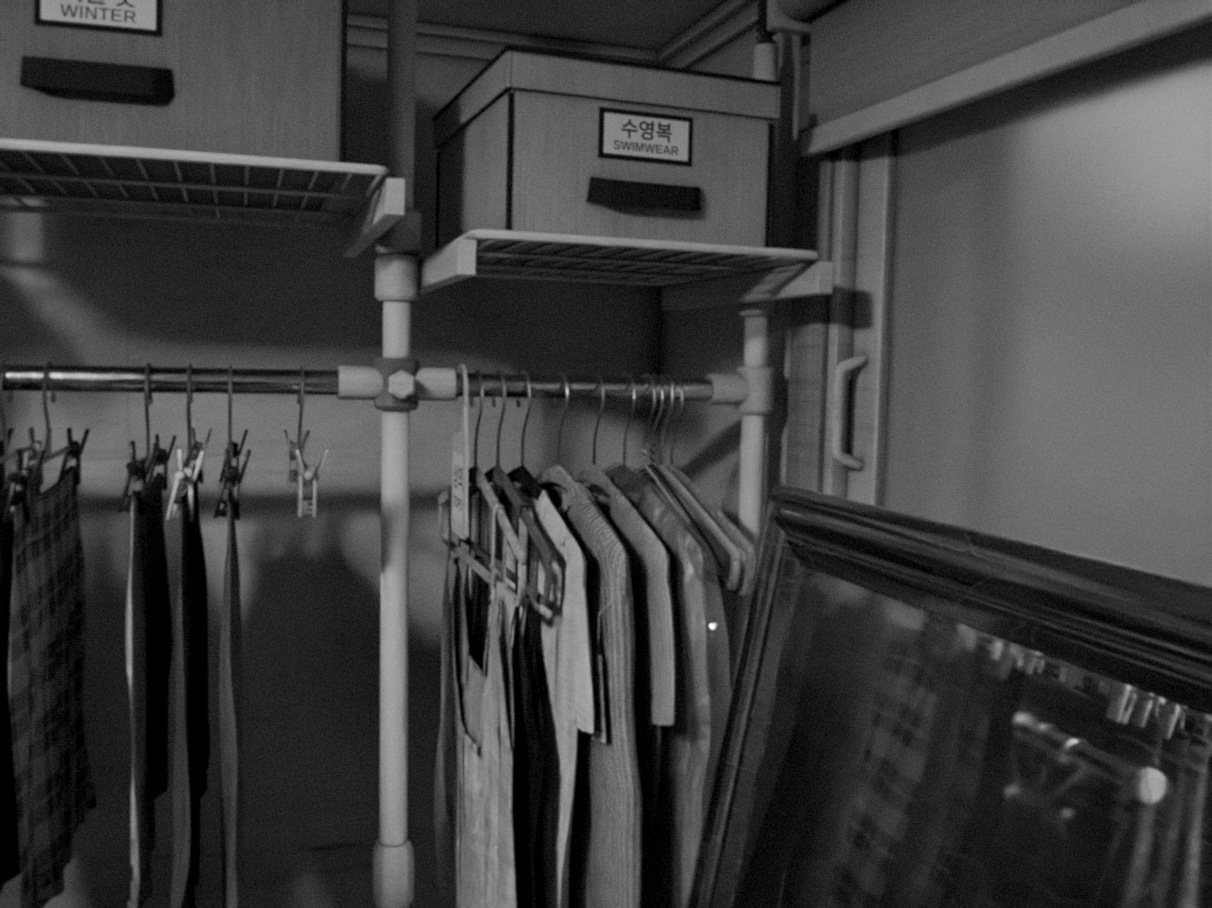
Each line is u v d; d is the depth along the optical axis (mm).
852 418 1151
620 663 953
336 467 1498
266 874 1511
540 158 973
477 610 1265
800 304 1203
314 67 899
